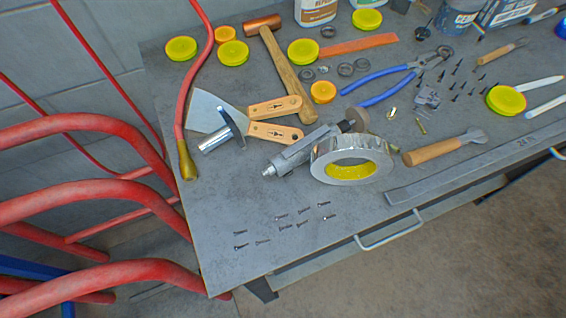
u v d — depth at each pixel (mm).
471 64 636
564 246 1334
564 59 639
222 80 626
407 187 499
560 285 1259
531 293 1247
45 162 896
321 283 1277
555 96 593
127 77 771
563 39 665
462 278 1278
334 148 411
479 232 1369
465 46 662
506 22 673
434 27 692
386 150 417
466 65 635
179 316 1220
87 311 1241
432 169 522
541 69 627
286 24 705
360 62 641
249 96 605
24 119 752
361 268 1303
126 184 633
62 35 628
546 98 591
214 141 524
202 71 639
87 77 727
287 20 711
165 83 624
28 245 1225
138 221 1418
